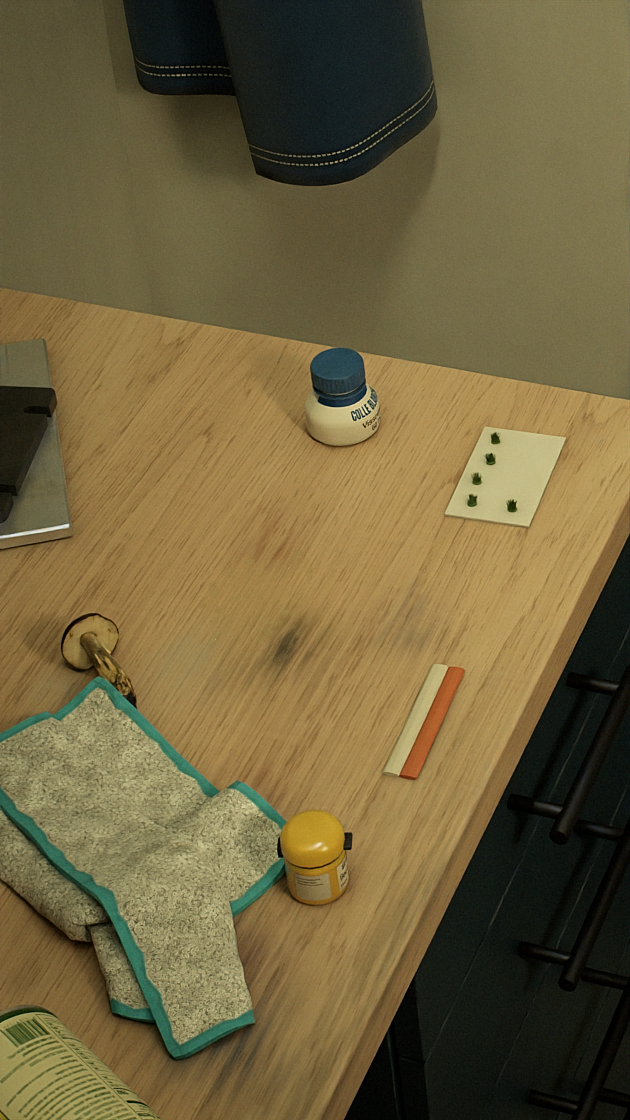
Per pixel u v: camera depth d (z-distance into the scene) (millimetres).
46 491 1656
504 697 1513
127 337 1802
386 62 2202
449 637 1554
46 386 1743
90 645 1525
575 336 2441
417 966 1396
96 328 1812
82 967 1364
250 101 2221
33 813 1432
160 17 2307
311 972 1357
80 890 1373
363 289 2491
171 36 2316
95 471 1688
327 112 2184
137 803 1450
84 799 1441
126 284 2530
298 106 2184
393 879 1405
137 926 1348
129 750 1481
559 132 2307
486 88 2304
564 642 1566
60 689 1529
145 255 2555
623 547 1743
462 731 1492
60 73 2332
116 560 1618
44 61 2301
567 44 2249
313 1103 1292
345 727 1497
